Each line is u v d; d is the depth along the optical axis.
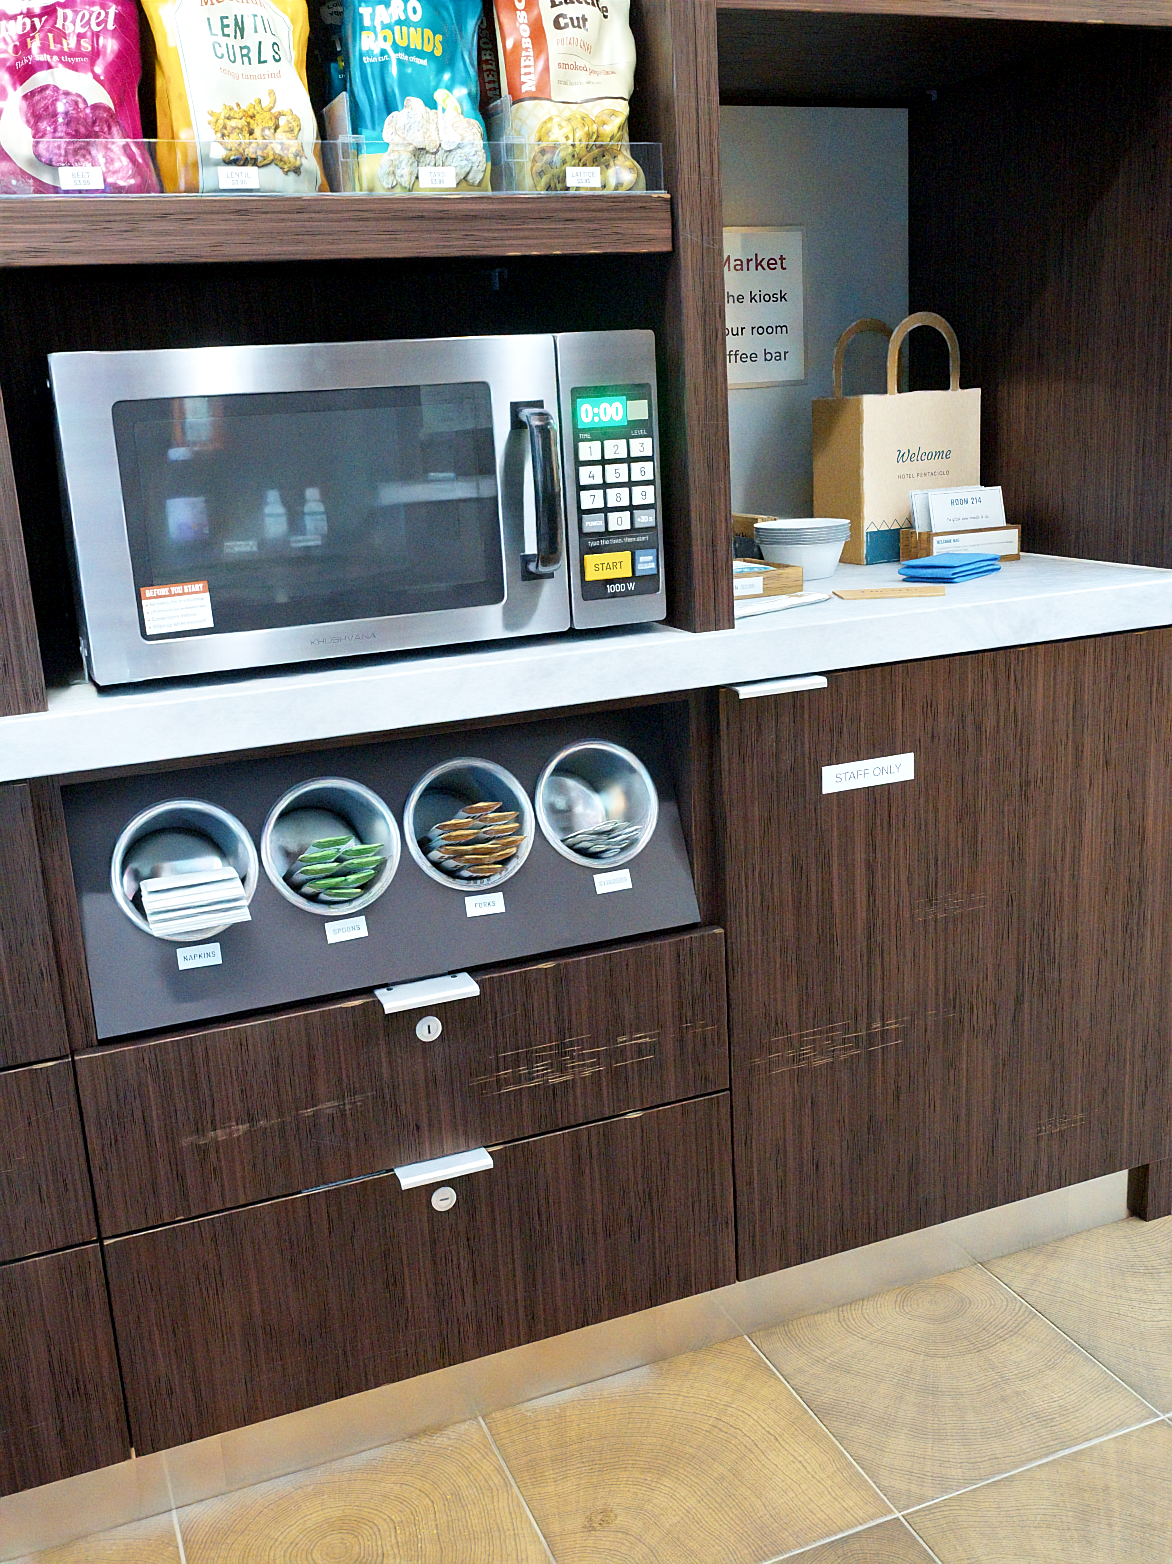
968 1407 1.568
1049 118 1.765
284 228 1.242
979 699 1.594
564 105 1.336
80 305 1.688
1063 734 1.646
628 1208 1.565
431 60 1.292
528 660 1.372
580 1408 1.601
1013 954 1.686
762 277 1.979
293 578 1.318
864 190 2.014
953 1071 1.690
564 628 1.422
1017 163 1.828
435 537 1.358
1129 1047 1.783
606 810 1.652
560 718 1.521
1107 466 1.758
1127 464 1.727
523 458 1.371
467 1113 1.470
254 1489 1.508
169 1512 1.483
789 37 1.609
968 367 1.974
